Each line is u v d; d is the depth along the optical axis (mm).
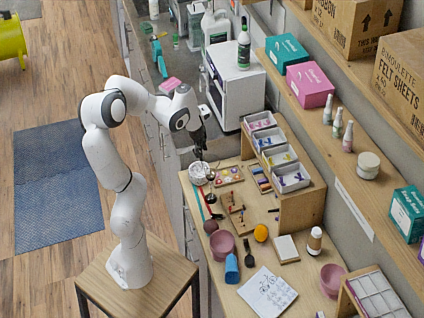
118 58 5149
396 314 1856
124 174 1923
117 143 4215
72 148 4166
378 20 1598
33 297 3196
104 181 1900
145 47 3382
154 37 3165
